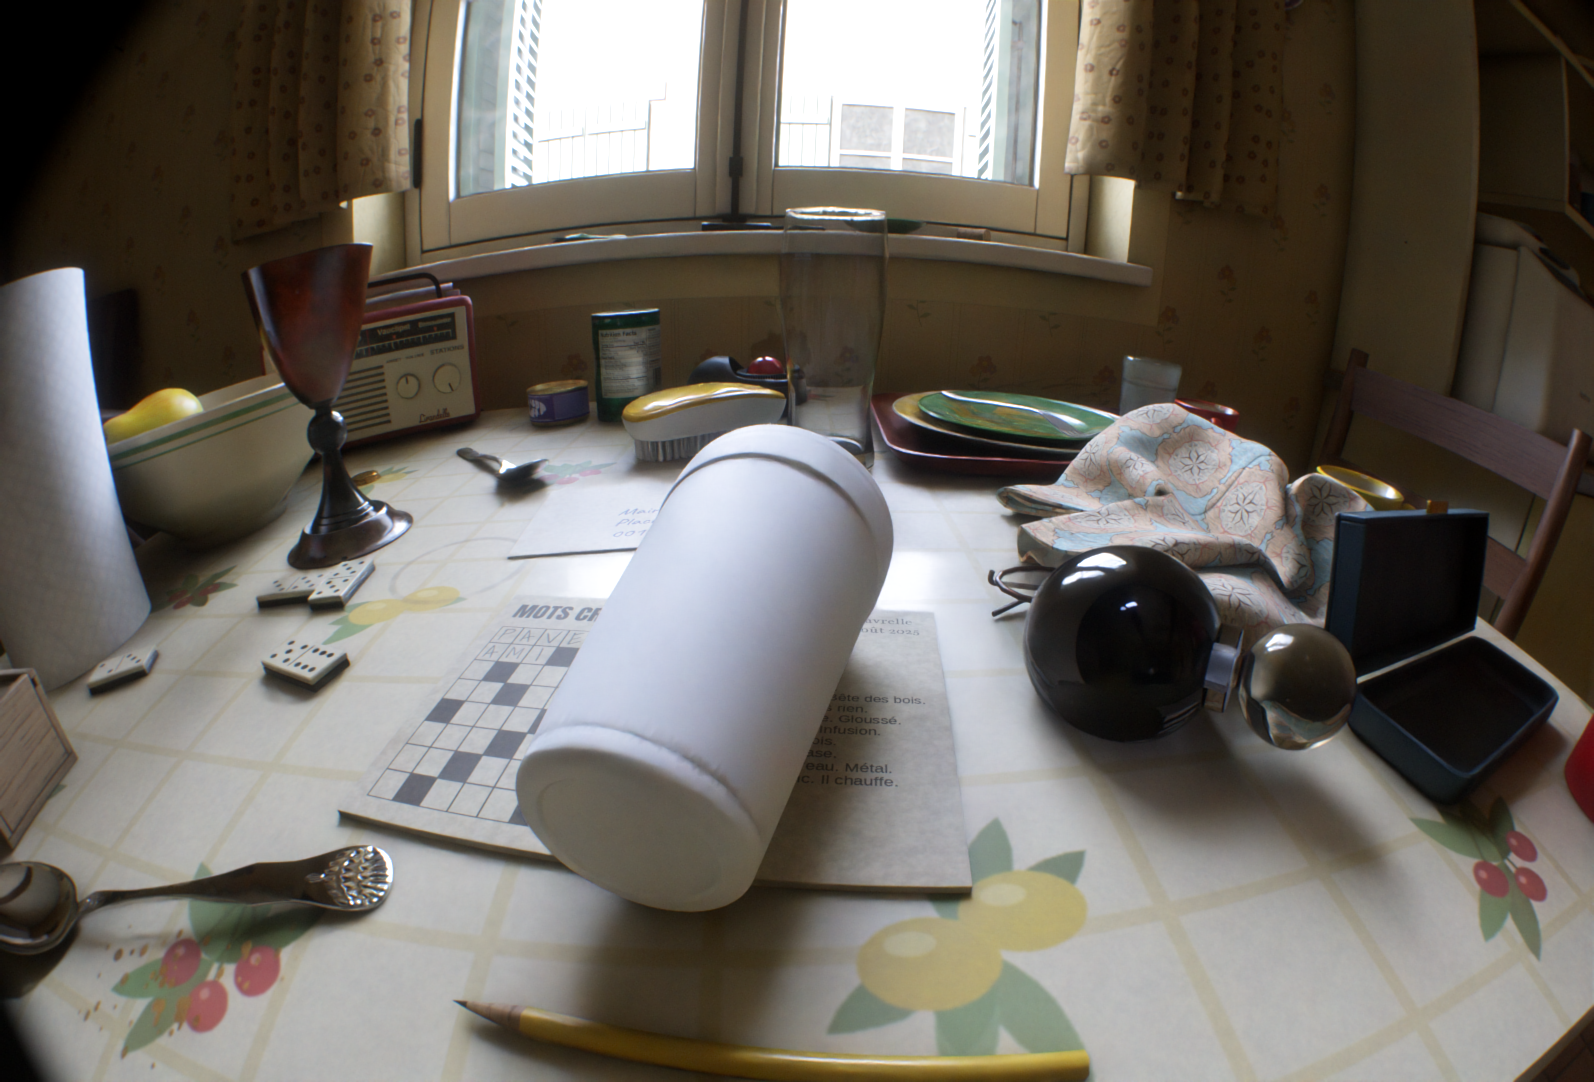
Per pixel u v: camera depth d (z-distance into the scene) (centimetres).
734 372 64.9
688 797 12.1
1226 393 87.0
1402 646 25.2
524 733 20.5
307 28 37.2
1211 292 79.3
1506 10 35.2
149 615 25.0
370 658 24.0
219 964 10.3
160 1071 6.8
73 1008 6.3
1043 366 82.9
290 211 51.9
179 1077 7.0
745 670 14.7
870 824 18.3
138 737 16.5
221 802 15.2
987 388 83.7
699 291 73.4
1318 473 36.4
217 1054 8.1
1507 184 58.8
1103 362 83.3
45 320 12.4
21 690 10.8
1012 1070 11.5
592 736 12.2
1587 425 50.6
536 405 60.3
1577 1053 51.9
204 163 46.6
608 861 14.1
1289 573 31.6
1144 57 55.2
